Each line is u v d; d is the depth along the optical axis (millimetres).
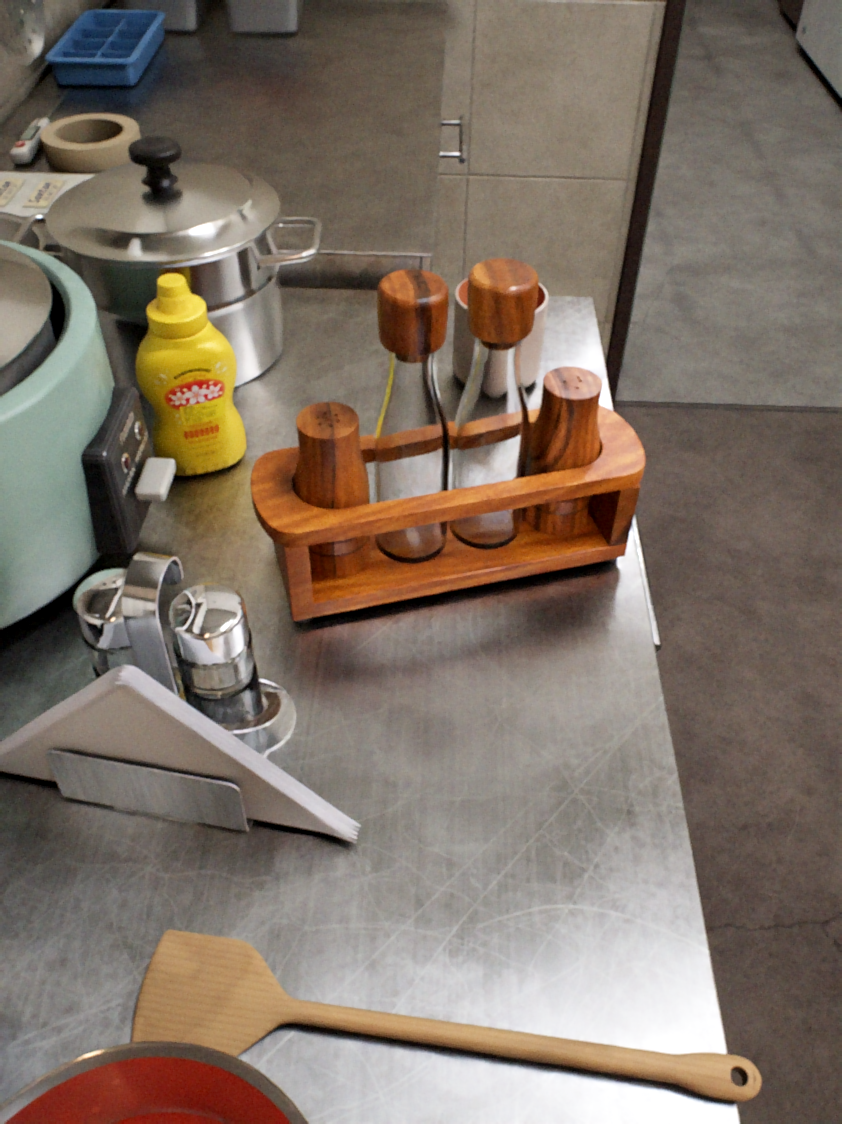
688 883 536
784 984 1318
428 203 1081
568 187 1850
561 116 1761
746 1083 454
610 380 2133
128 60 1303
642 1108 455
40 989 490
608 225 1899
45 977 494
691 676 1700
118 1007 484
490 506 640
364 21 1560
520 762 591
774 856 1455
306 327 947
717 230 2944
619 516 681
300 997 489
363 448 671
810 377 2378
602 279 1978
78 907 521
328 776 582
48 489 593
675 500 2039
